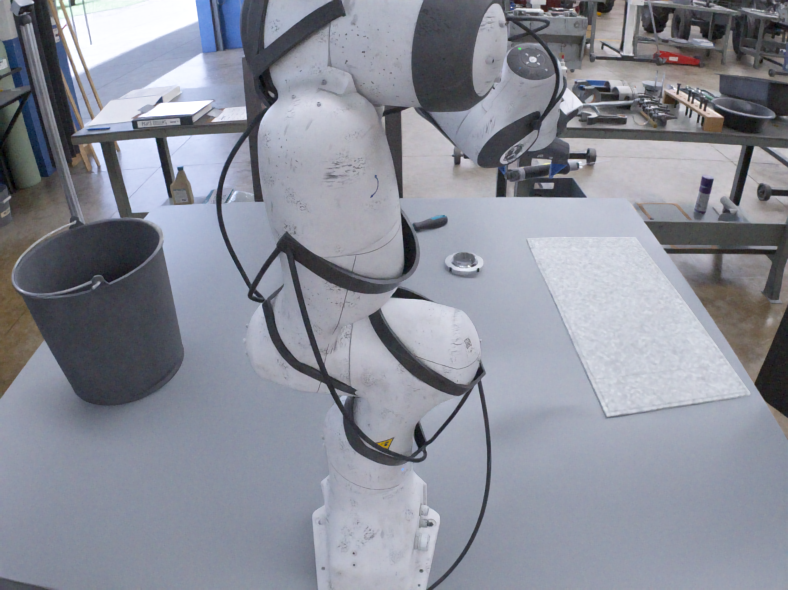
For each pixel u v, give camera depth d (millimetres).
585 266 1358
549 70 698
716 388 979
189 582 717
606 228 1530
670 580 681
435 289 1307
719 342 1096
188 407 1011
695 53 8249
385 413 594
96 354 936
